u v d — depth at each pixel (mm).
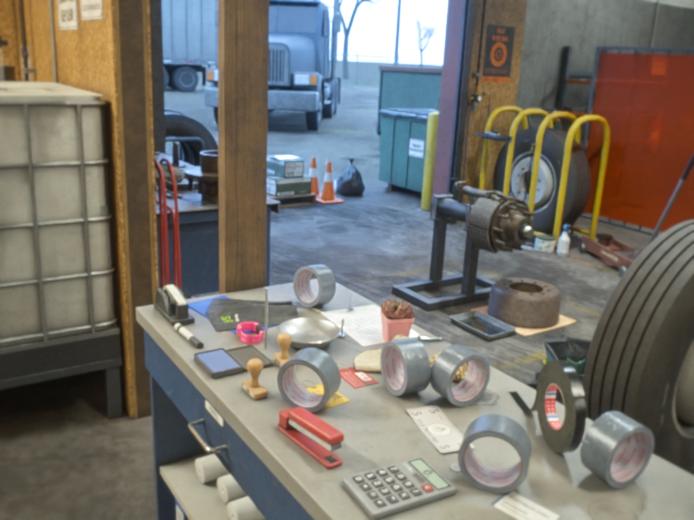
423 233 6572
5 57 4472
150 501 2490
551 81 7383
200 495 1815
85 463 2699
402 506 1021
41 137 2568
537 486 1101
